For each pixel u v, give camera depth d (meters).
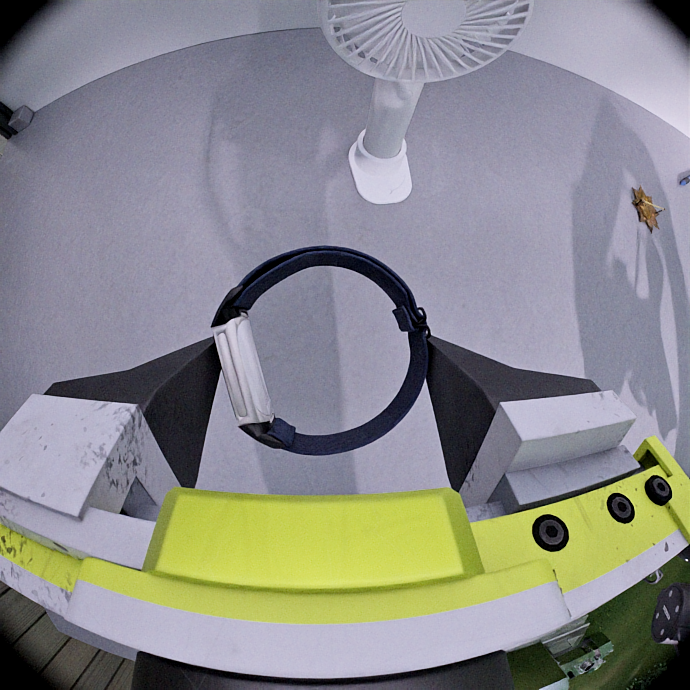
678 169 0.291
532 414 0.057
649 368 0.272
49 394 0.057
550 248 0.264
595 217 0.269
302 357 0.247
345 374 0.249
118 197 0.238
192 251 0.242
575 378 0.072
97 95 0.234
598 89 0.280
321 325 0.248
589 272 0.267
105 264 0.236
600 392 0.062
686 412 0.279
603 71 0.251
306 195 0.249
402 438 0.251
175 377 0.073
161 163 0.241
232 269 0.245
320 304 0.249
